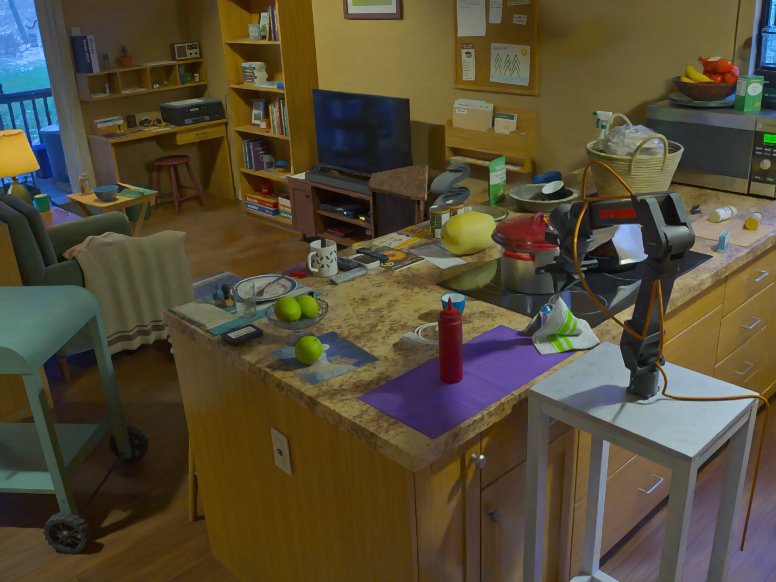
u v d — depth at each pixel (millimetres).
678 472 1440
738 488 1672
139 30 6318
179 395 3579
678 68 3481
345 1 4992
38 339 2422
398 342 1946
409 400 1673
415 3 4569
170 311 2201
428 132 4824
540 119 4152
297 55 5314
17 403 3399
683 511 1458
